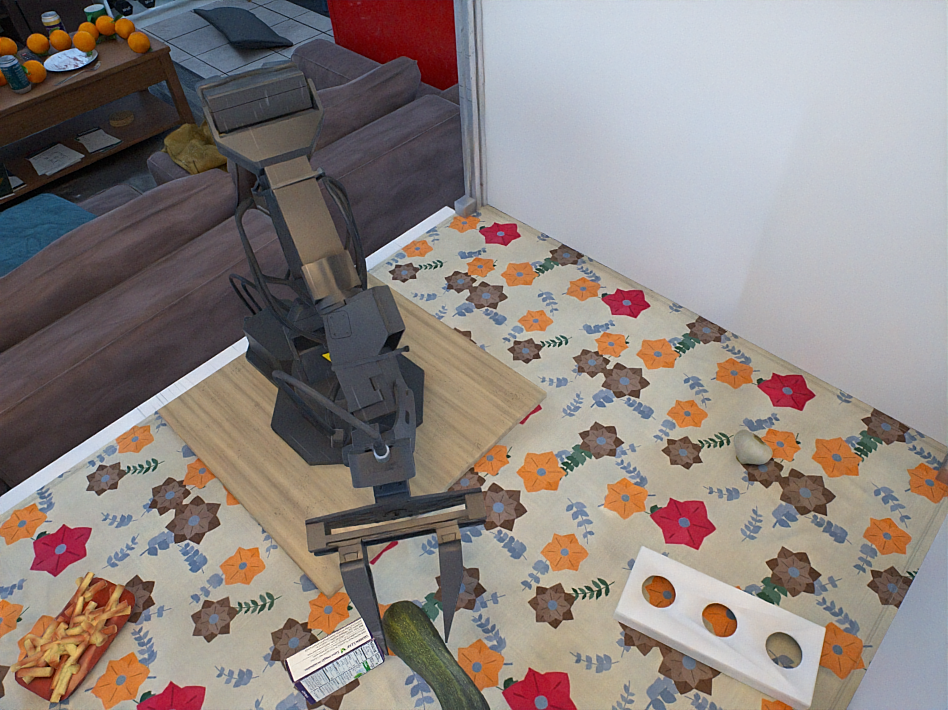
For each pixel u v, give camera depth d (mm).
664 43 802
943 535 728
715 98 796
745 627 682
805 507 795
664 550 766
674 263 992
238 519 815
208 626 728
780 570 744
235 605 743
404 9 2052
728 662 660
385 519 592
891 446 847
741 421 883
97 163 2845
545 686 673
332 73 2173
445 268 1115
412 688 677
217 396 931
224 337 1406
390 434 563
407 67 1776
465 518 557
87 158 2665
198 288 1310
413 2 2005
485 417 888
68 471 872
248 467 850
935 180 676
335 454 847
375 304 582
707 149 843
